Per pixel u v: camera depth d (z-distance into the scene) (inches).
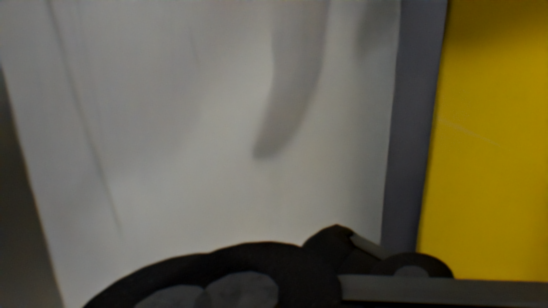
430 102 8.86
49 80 3.37
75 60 3.47
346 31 6.09
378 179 8.01
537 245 6.36
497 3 5.65
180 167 4.53
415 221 9.96
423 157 9.33
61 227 3.74
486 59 5.94
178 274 1.97
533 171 6.06
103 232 4.06
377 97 7.21
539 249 6.37
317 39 5.66
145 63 3.93
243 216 5.47
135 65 3.87
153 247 4.54
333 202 7.02
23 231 3.52
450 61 6.22
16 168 3.36
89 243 3.98
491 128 6.20
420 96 8.43
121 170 4.03
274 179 5.74
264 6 4.83
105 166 3.90
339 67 6.19
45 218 3.62
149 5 3.82
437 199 7.04
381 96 7.30
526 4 5.47
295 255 2.03
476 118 6.27
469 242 6.96
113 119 3.84
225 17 4.47
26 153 3.38
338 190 7.04
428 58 8.26
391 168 8.30
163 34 3.99
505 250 6.67
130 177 4.12
